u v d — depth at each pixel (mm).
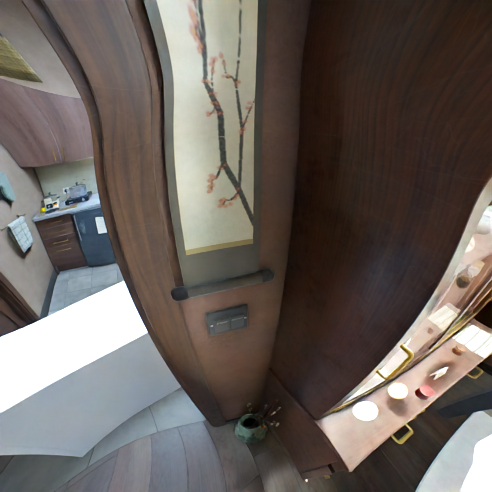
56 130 1807
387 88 188
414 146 193
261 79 262
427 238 221
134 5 198
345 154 284
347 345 387
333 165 311
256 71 253
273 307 582
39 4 185
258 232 422
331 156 307
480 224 563
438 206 197
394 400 593
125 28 193
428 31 163
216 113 280
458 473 816
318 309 443
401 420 536
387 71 185
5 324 1324
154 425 1079
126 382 990
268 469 913
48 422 741
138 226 333
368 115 222
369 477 910
